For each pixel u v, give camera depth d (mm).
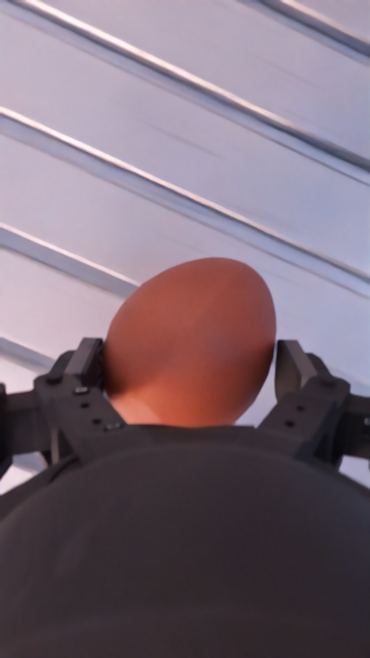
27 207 257
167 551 56
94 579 54
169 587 52
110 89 252
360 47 262
